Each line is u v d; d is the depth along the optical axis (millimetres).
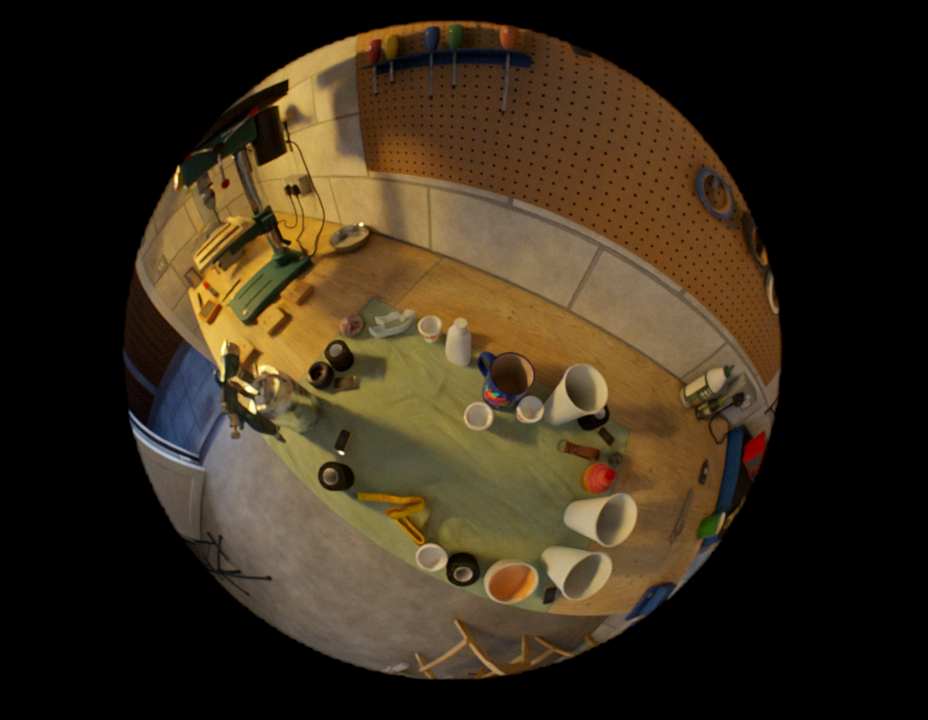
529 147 319
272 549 817
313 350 530
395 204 627
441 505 374
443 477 402
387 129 396
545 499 377
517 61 163
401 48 173
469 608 760
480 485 395
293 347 533
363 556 912
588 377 388
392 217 678
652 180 230
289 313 589
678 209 232
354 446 423
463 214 553
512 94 237
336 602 702
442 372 510
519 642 557
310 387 480
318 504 1043
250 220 421
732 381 342
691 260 277
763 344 182
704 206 182
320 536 940
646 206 276
